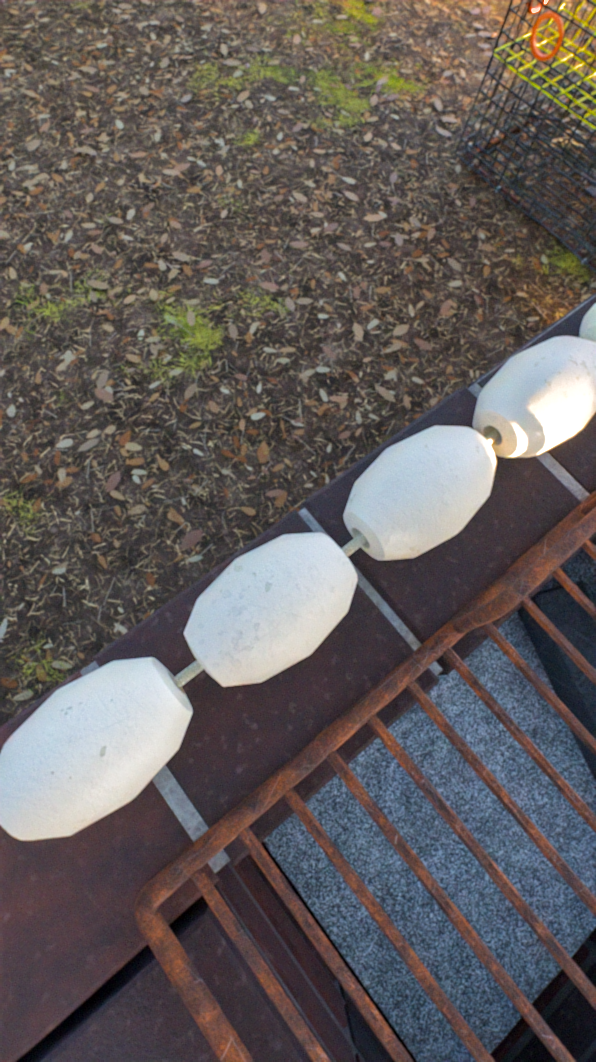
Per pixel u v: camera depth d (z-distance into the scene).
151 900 0.320
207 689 0.388
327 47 1.435
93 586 0.903
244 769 0.371
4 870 0.342
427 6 1.527
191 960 0.331
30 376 1.033
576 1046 0.504
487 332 1.134
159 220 1.188
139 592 0.904
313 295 1.140
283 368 1.072
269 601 0.324
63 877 0.342
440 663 0.406
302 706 0.387
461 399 0.483
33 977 0.324
